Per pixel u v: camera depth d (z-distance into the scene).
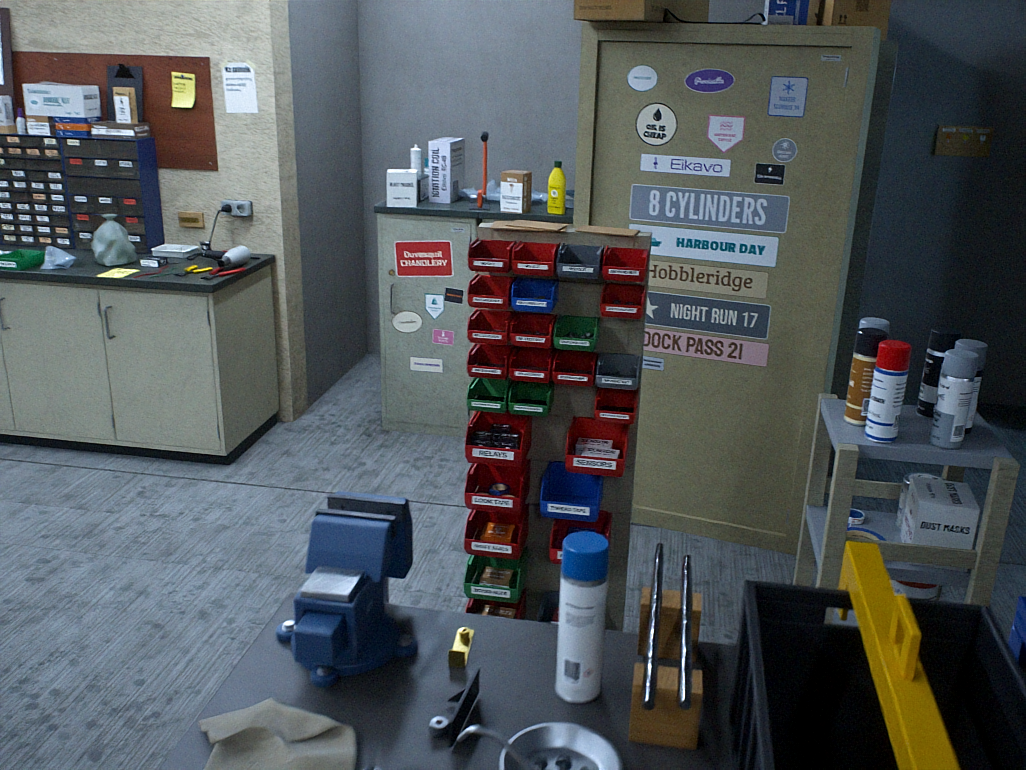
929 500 2.059
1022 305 5.025
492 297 2.366
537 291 2.458
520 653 1.452
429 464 4.272
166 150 4.344
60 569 3.355
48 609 3.121
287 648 1.449
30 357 4.143
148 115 4.305
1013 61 4.664
